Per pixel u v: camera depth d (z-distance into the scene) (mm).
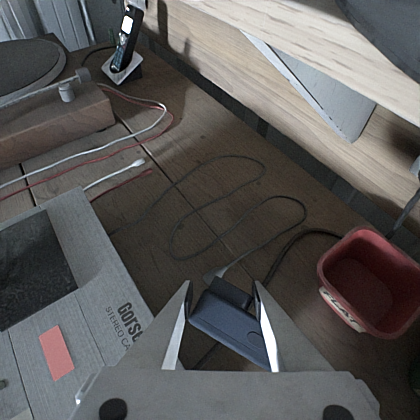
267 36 112
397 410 278
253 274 382
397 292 347
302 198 466
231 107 754
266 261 394
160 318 138
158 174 500
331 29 88
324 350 320
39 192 472
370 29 73
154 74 724
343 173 453
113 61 697
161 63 762
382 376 300
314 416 54
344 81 93
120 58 673
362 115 342
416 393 278
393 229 356
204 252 404
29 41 653
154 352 108
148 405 59
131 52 669
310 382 64
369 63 83
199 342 327
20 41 655
